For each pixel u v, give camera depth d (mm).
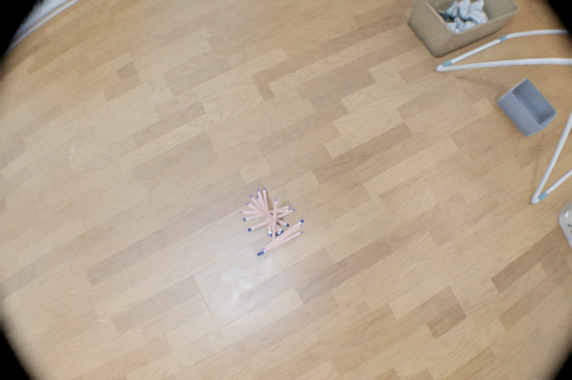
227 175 1007
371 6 1172
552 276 929
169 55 1115
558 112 1074
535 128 979
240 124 1048
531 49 1143
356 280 932
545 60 656
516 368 861
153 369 866
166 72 1097
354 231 966
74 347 874
